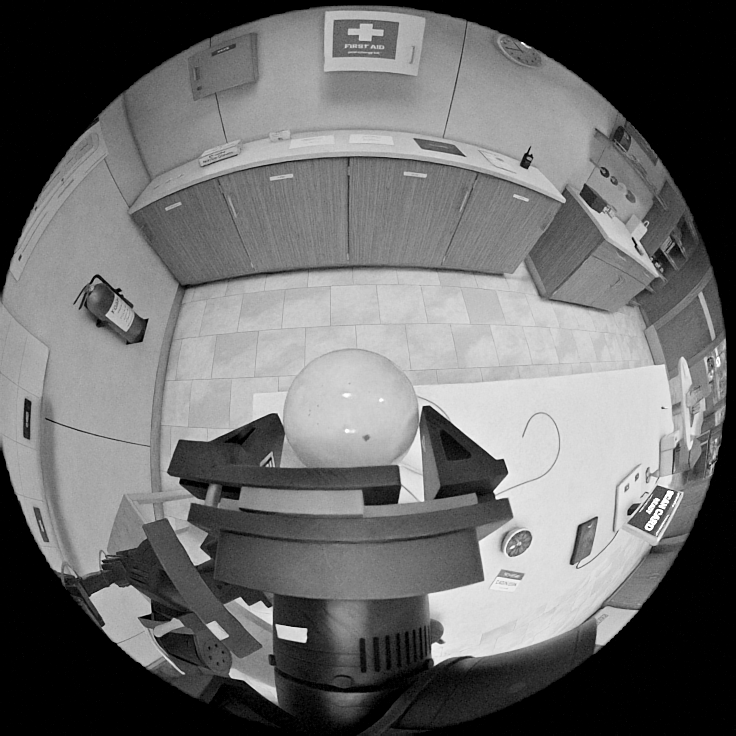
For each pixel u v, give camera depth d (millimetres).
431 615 343
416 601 55
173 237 1088
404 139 897
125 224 800
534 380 514
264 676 271
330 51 346
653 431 470
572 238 1190
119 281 882
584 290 1444
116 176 533
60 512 280
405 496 434
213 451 83
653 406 503
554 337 1621
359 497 73
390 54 370
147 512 967
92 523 482
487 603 345
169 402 1362
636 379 535
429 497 113
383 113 828
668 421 482
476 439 470
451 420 481
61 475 384
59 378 479
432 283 1696
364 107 789
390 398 111
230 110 648
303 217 1182
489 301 1678
